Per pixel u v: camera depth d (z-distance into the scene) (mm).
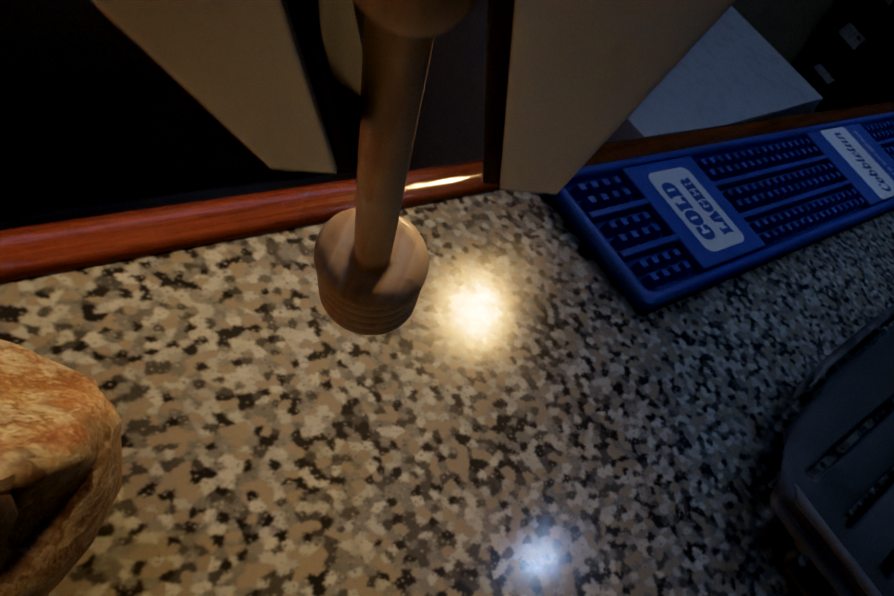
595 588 230
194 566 179
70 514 133
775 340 354
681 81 899
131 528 177
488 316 272
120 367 197
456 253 282
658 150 393
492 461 237
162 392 198
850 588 250
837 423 291
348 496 208
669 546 253
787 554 266
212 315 218
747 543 272
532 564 224
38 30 962
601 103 65
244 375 213
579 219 317
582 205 331
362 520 206
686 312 332
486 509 227
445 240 283
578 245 321
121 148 1183
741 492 285
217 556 183
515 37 56
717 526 269
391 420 228
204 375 207
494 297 279
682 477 274
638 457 269
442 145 1010
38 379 143
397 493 215
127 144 1184
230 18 53
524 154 72
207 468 193
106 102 1103
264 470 200
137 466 185
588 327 295
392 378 236
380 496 212
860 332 318
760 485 292
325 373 226
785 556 266
